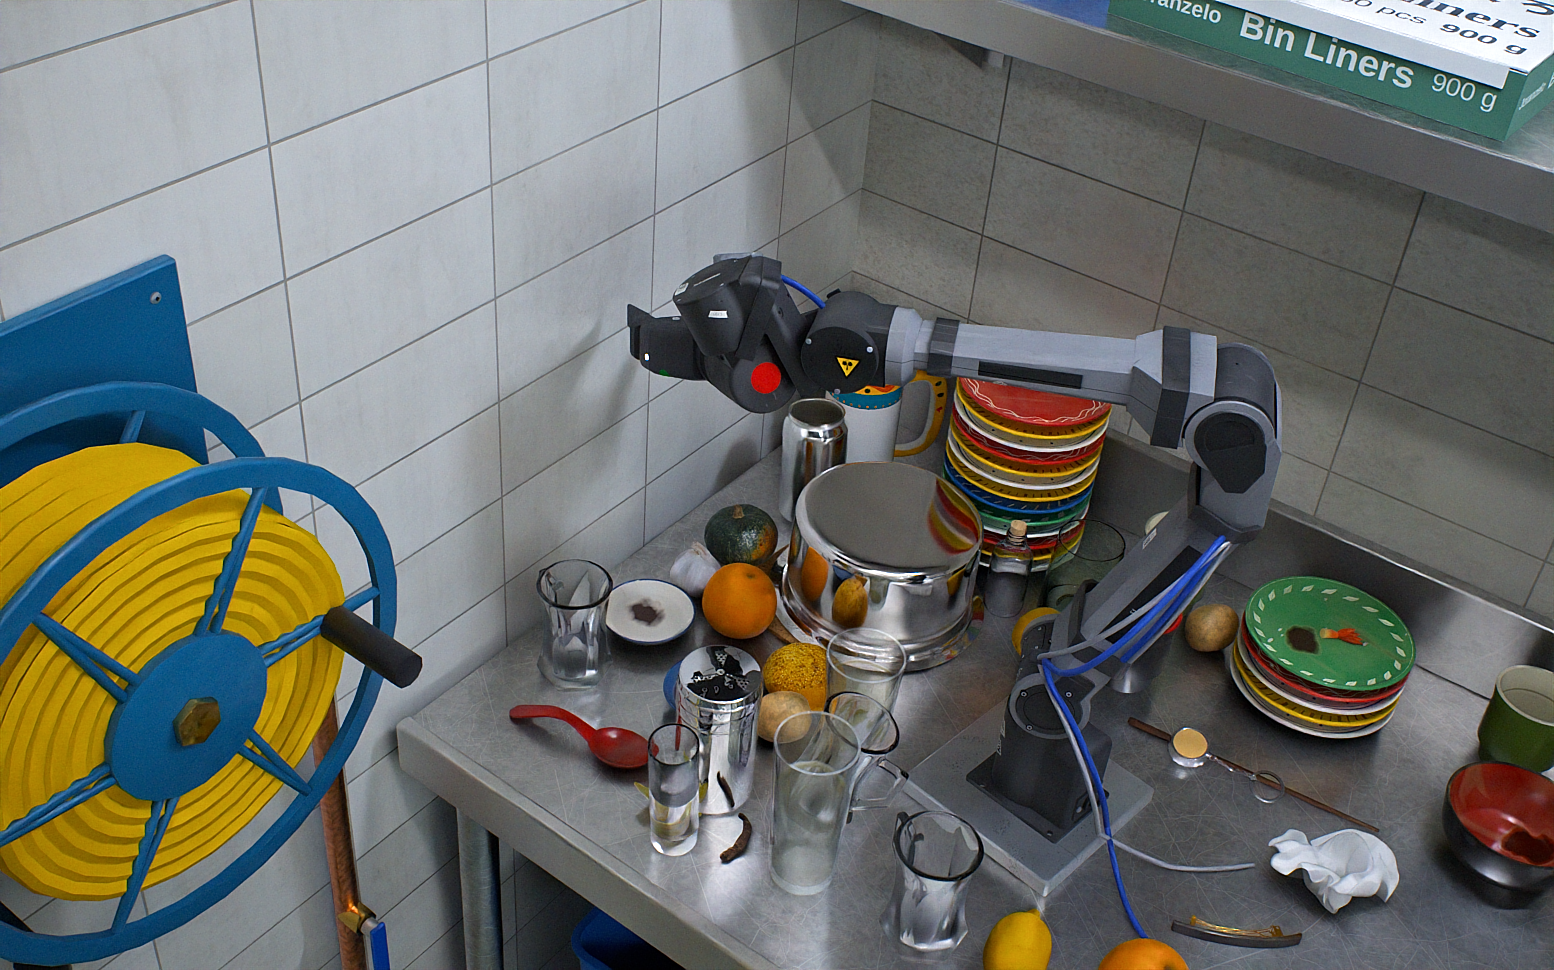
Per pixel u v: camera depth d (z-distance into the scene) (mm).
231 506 942
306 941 1448
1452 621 1492
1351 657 1431
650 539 1658
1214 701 1480
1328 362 1478
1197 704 1476
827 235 1702
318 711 1055
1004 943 1194
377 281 1180
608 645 1491
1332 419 1501
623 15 1284
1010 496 1534
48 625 836
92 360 983
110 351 991
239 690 974
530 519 1466
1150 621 1204
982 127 1594
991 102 1575
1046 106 1540
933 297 1726
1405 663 1425
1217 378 1097
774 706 1377
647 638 1487
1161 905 1287
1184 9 1168
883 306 1159
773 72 1493
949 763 1375
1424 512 1485
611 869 1275
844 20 1556
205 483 885
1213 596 1602
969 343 1127
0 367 932
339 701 1345
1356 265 1420
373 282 1177
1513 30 1090
